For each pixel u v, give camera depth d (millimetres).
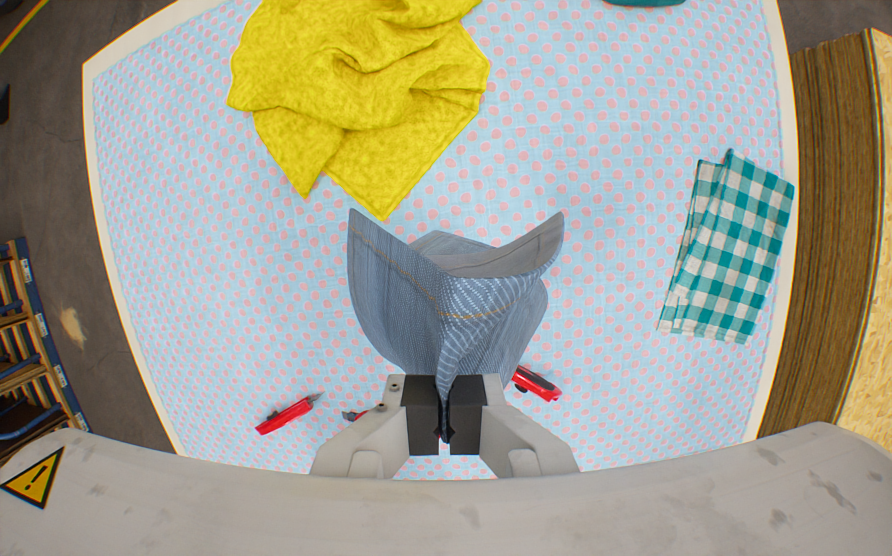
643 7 339
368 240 154
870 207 491
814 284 727
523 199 429
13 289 1154
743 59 339
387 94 341
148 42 382
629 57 363
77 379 1313
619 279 448
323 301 488
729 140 378
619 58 364
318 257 468
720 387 485
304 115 395
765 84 345
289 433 566
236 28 379
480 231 444
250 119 418
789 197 380
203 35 381
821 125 598
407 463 563
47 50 812
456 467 558
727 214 403
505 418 81
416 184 433
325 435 559
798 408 787
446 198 435
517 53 375
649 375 486
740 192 393
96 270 1103
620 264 442
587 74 375
